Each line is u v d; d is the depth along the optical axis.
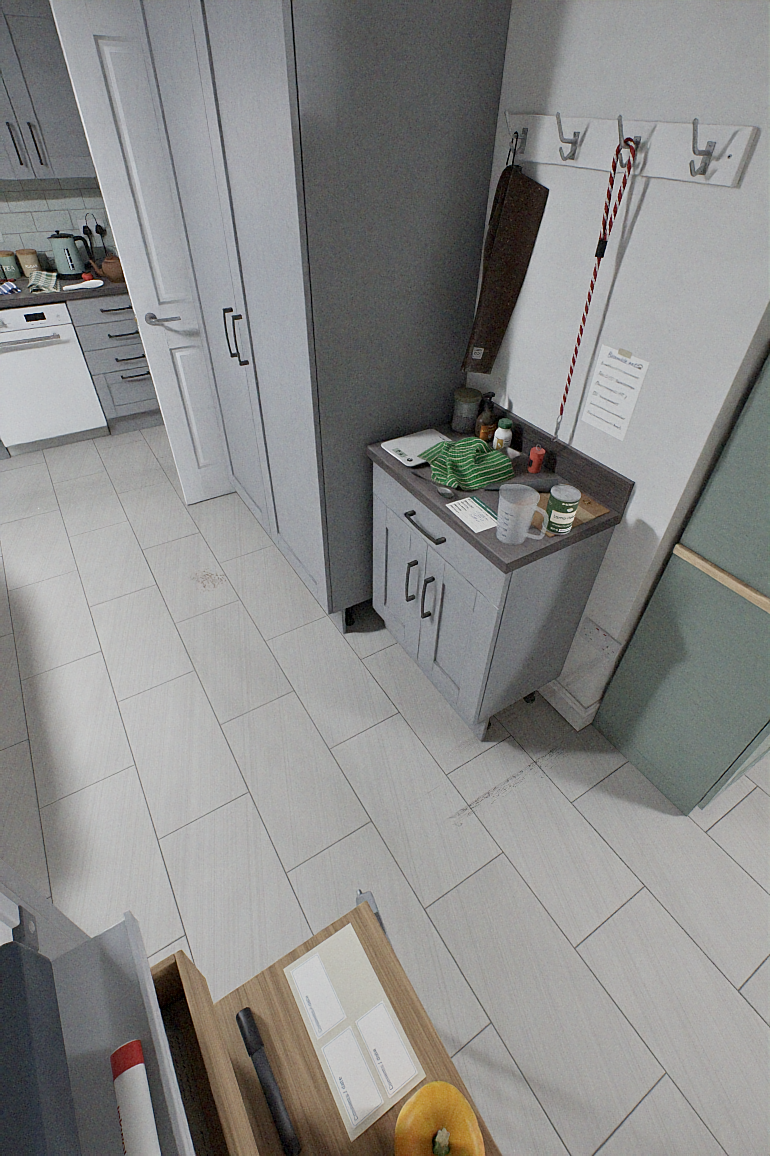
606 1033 1.369
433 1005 1.403
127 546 2.785
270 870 1.637
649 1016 1.397
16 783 1.823
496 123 1.443
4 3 2.512
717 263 1.112
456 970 1.461
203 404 2.785
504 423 1.702
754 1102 1.281
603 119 1.191
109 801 1.784
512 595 1.473
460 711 1.898
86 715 2.028
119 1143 0.270
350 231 1.401
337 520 1.960
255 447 2.316
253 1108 0.545
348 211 1.370
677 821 1.780
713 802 1.832
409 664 2.248
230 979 1.433
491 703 1.828
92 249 3.203
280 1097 0.544
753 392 1.187
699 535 1.412
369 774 1.878
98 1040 0.299
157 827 1.726
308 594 2.551
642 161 1.152
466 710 1.855
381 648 2.310
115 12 1.846
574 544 1.496
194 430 2.842
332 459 1.790
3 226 3.168
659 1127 1.245
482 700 1.779
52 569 2.638
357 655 2.280
